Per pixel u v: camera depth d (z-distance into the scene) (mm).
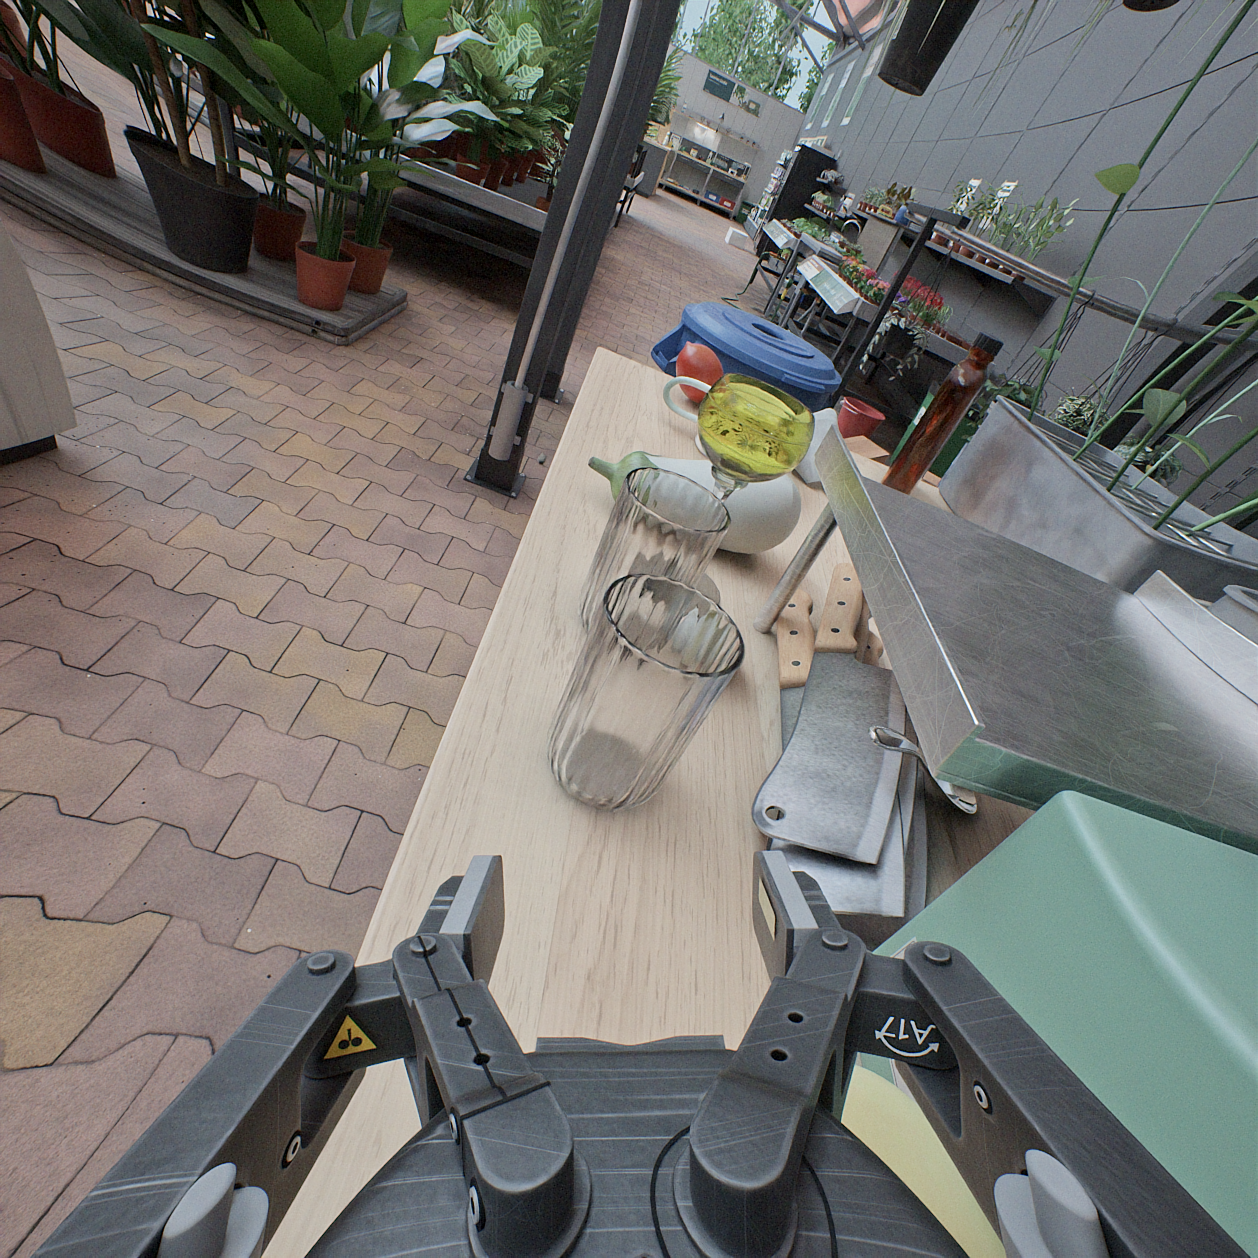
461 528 2092
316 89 2267
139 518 1621
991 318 4670
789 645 472
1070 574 479
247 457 1970
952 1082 121
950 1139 112
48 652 1271
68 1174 839
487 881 160
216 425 2035
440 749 322
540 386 2185
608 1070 103
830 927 138
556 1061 104
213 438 1979
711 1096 87
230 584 1573
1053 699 314
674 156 15322
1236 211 3201
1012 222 4817
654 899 302
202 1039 921
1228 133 3480
